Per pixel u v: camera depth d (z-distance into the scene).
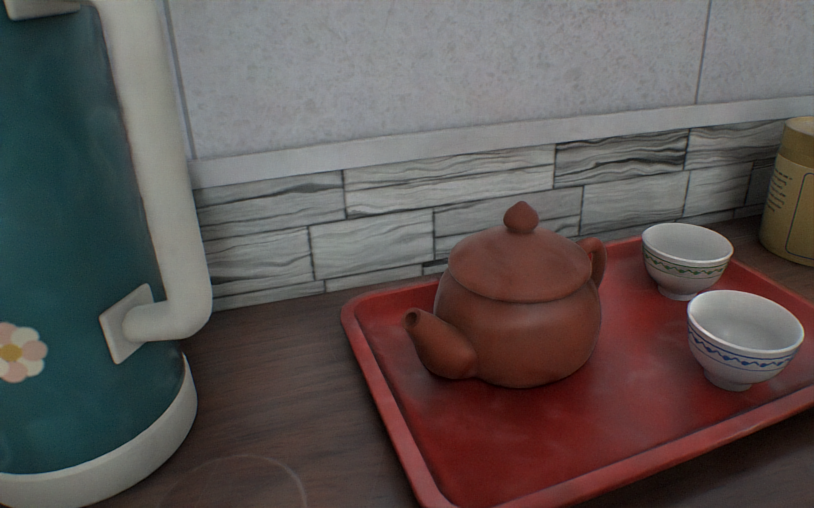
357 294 0.429
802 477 0.258
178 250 0.212
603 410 0.302
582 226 0.481
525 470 0.268
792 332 0.299
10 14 0.180
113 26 0.175
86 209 0.223
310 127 0.383
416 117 0.401
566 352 0.296
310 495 0.266
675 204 0.501
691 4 0.424
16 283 0.209
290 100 0.372
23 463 0.241
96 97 0.223
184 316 0.226
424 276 0.450
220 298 0.415
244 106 0.365
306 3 0.349
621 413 0.299
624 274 0.431
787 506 0.245
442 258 0.455
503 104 0.416
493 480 0.264
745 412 0.274
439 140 0.408
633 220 0.495
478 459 0.276
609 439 0.283
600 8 0.405
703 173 0.496
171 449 0.286
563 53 0.412
